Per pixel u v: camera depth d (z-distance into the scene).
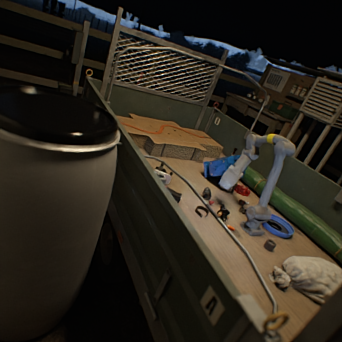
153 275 0.874
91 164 0.807
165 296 0.808
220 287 0.590
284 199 1.675
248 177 1.893
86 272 1.128
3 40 3.028
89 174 0.811
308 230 1.524
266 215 1.360
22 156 0.713
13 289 0.901
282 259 1.271
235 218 1.474
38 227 0.798
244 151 1.512
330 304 0.438
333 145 3.216
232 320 0.569
